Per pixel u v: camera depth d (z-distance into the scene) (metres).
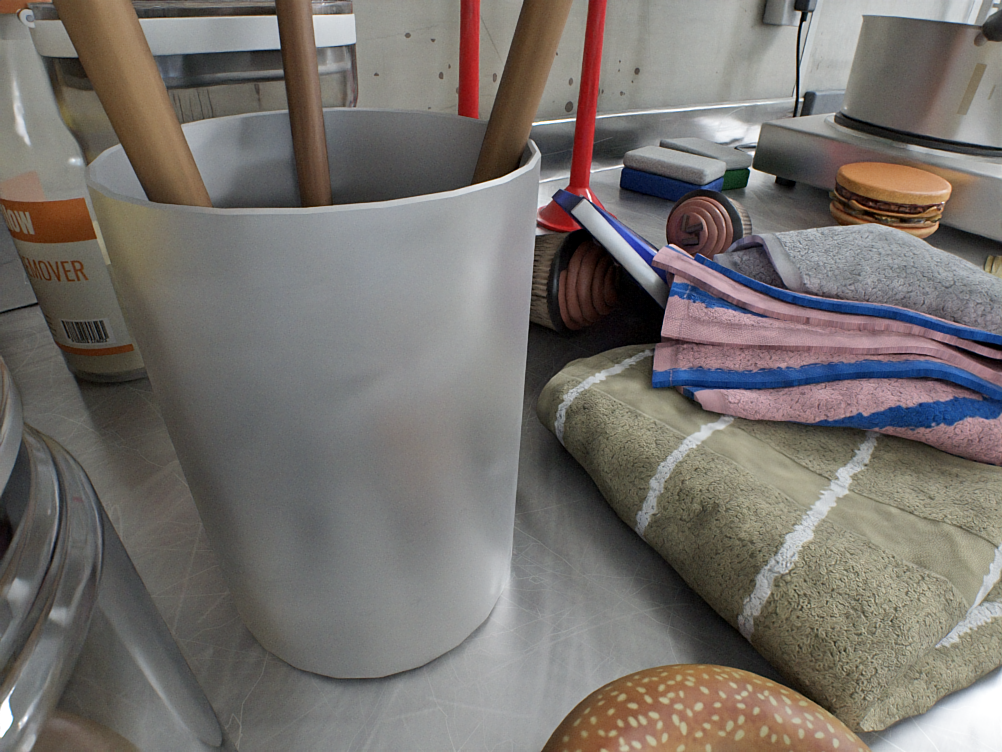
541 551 0.221
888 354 0.239
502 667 0.180
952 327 0.231
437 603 0.163
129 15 0.082
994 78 0.558
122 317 0.277
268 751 0.154
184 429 0.126
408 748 0.157
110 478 0.238
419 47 0.498
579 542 0.225
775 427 0.240
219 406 0.115
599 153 0.691
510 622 0.194
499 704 0.170
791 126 0.675
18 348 0.318
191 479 0.142
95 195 0.103
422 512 0.140
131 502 0.227
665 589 0.208
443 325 0.116
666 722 0.137
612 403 0.245
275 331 0.104
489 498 0.159
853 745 0.133
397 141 0.181
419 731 0.162
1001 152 0.597
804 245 0.296
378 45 0.472
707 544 0.190
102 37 0.080
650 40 0.698
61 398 0.282
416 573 0.151
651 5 0.672
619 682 0.151
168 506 0.227
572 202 0.302
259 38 0.166
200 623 0.185
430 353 0.118
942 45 0.565
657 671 0.152
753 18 0.831
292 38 0.156
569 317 0.342
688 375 0.254
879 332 0.244
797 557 0.172
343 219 0.095
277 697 0.167
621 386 0.259
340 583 0.145
